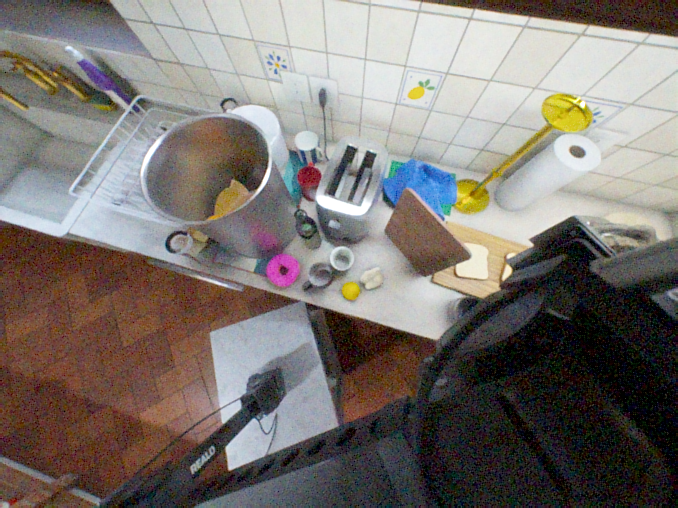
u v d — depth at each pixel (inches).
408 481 4.33
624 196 28.03
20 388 56.06
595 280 3.93
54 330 60.08
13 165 41.92
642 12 6.25
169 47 25.86
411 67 20.88
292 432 27.54
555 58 17.40
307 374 29.41
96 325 60.21
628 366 4.04
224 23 21.66
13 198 41.18
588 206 29.12
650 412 3.98
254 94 28.83
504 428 3.43
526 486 3.31
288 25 20.31
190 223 16.10
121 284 63.40
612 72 17.27
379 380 54.72
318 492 5.27
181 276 63.67
